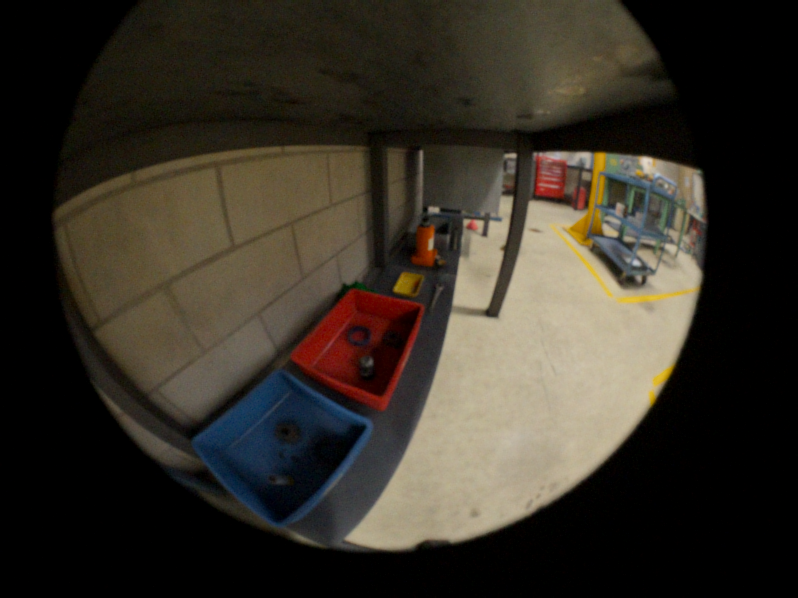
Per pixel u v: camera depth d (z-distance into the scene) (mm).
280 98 271
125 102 55
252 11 61
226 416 204
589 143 230
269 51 124
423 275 971
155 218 212
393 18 100
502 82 200
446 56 160
